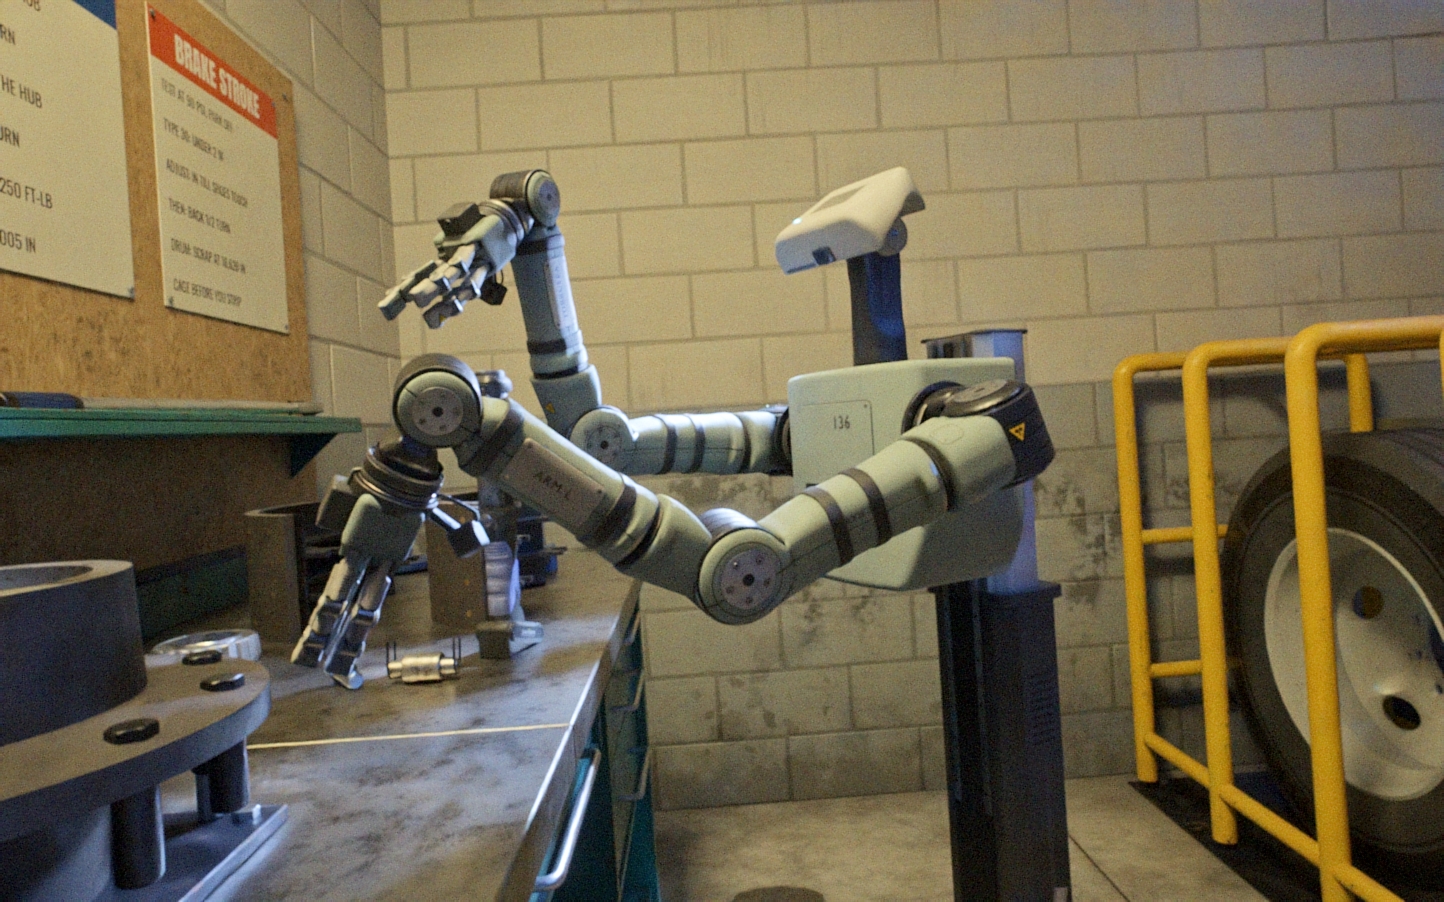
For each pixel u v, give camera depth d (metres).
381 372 2.513
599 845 1.343
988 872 1.200
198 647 1.089
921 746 2.737
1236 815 2.433
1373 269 2.786
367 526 0.696
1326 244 2.783
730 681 2.718
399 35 2.694
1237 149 2.774
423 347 2.694
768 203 2.729
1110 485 2.758
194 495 1.502
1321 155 2.783
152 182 1.440
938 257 2.745
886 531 0.879
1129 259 2.762
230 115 1.699
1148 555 2.760
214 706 0.513
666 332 2.715
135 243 1.385
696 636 2.715
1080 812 2.522
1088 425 2.757
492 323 2.699
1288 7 2.781
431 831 0.604
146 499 1.371
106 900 0.513
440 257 0.971
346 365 2.261
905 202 1.126
